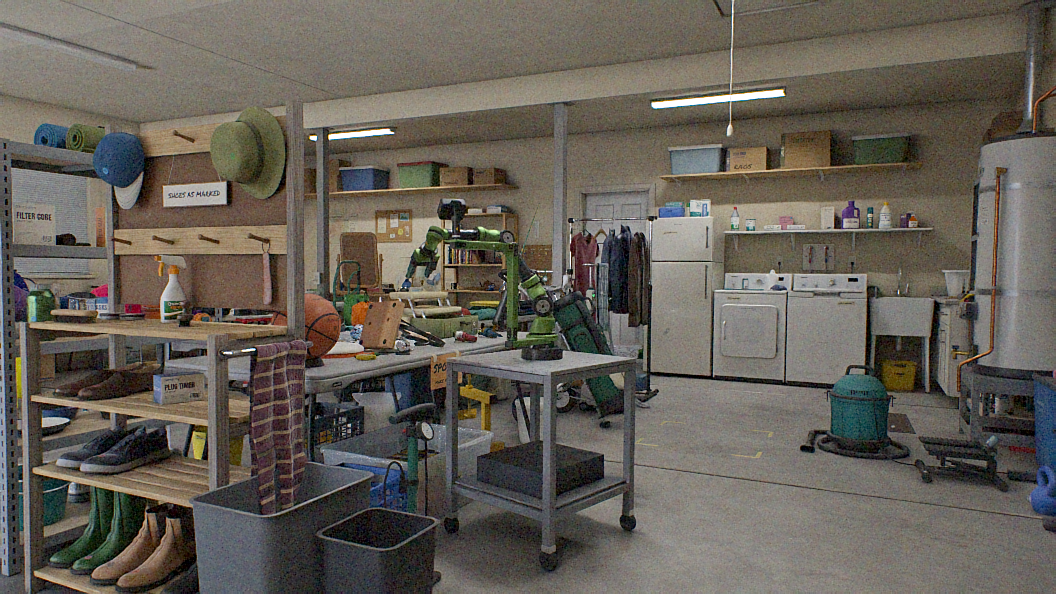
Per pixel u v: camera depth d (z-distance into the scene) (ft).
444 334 11.483
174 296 7.597
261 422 6.429
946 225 22.221
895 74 19.061
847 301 21.253
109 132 8.244
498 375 8.692
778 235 24.405
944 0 13.932
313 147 31.117
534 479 8.696
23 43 17.143
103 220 9.125
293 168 7.039
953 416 17.574
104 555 7.658
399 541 6.240
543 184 28.219
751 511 10.393
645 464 12.888
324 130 22.781
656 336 23.934
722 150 24.346
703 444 14.430
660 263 23.781
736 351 22.703
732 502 10.792
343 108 22.214
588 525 9.751
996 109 21.546
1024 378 13.723
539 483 8.643
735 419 16.937
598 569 8.312
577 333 15.764
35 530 7.616
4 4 14.624
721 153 24.235
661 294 23.805
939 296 21.915
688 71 17.473
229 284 7.596
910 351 22.782
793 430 15.808
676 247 23.524
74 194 24.446
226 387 6.364
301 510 5.672
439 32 15.986
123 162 7.747
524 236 28.673
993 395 16.299
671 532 9.519
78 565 7.472
